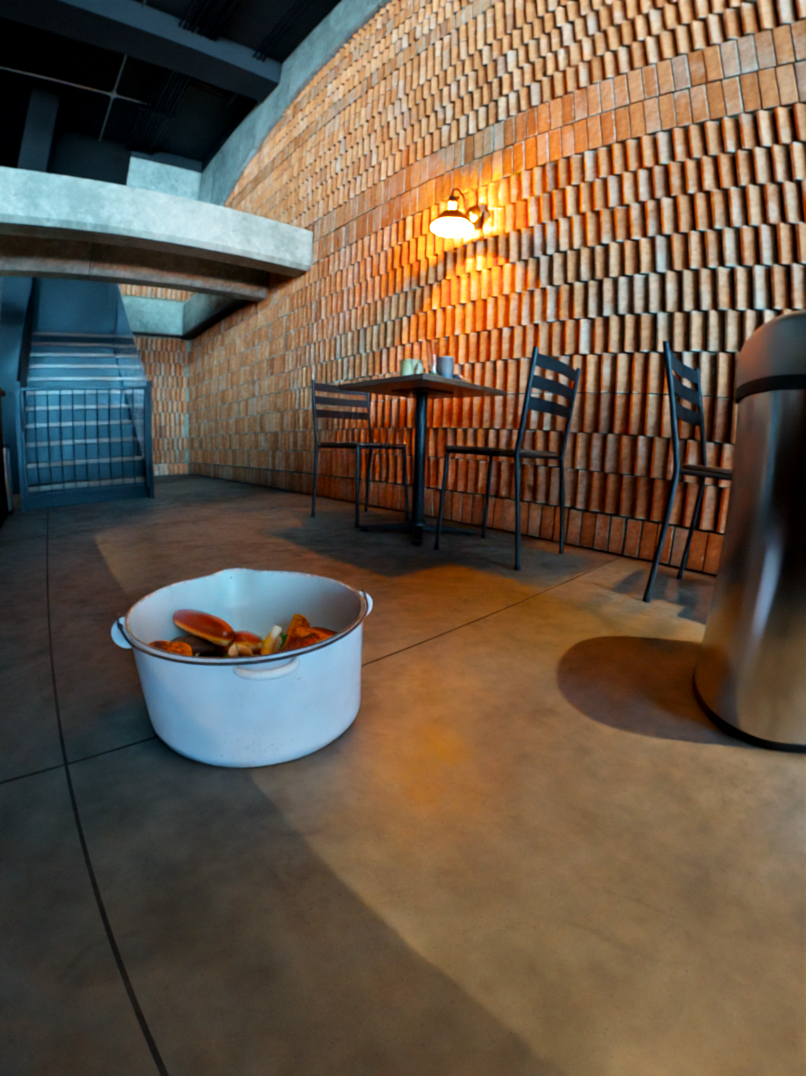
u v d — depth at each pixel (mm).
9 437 3752
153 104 3579
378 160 2603
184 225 2562
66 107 3209
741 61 1017
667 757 596
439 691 811
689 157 1330
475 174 2096
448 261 2350
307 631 778
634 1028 233
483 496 2468
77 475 3243
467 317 2333
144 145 4242
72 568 1425
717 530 1592
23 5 1690
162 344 5495
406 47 2216
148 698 580
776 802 464
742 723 612
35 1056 168
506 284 2117
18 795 425
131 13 2162
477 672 885
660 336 1625
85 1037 195
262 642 751
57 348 4189
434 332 2544
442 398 2419
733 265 1339
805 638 532
